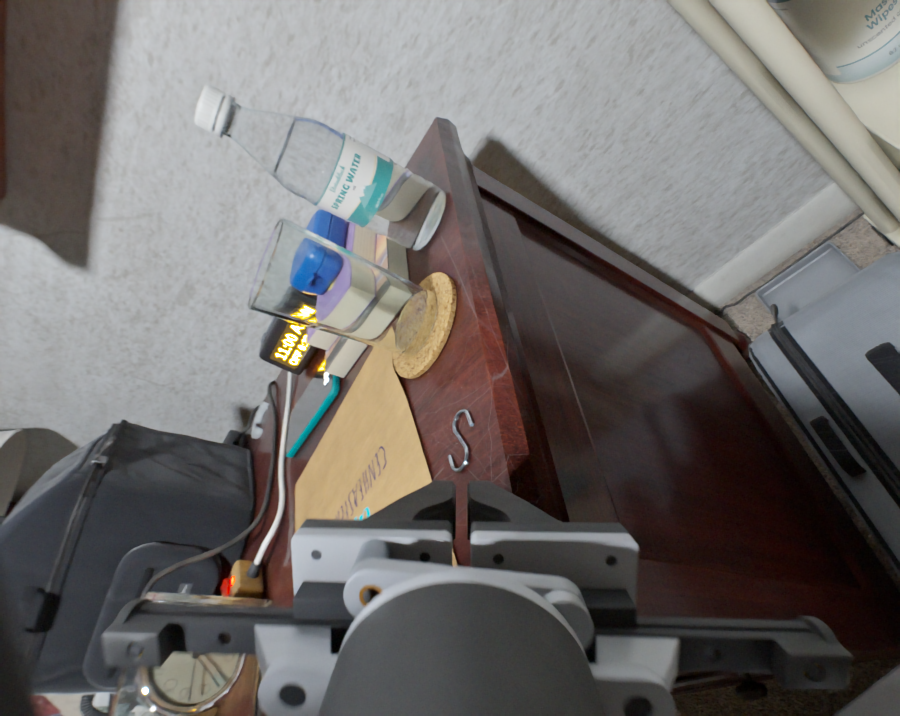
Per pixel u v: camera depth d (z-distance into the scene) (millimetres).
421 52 568
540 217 603
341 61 568
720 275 882
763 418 648
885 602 483
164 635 116
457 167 460
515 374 295
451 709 65
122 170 645
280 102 597
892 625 459
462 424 294
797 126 534
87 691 638
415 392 362
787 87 349
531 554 121
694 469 452
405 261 460
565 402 378
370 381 447
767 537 453
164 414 1075
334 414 512
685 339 686
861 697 282
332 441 487
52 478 605
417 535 124
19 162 624
